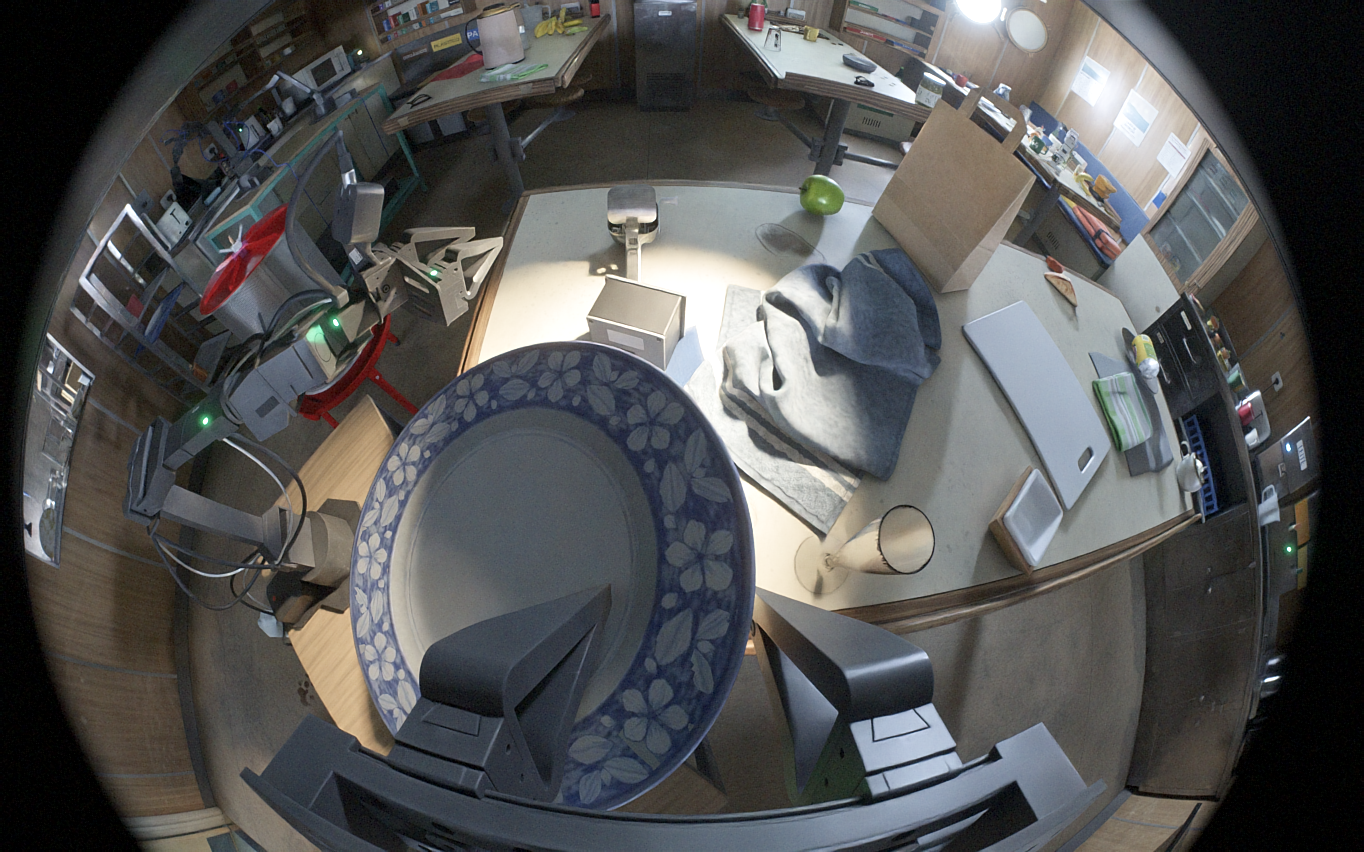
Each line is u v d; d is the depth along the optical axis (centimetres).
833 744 6.1
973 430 46.5
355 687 48.1
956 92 136.1
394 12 111.0
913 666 6.0
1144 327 107.0
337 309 25.3
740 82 211.3
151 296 51.9
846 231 60.2
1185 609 62.2
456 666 6.3
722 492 13.3
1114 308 62.3
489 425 18.8
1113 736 71.5
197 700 74.5
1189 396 71.6
